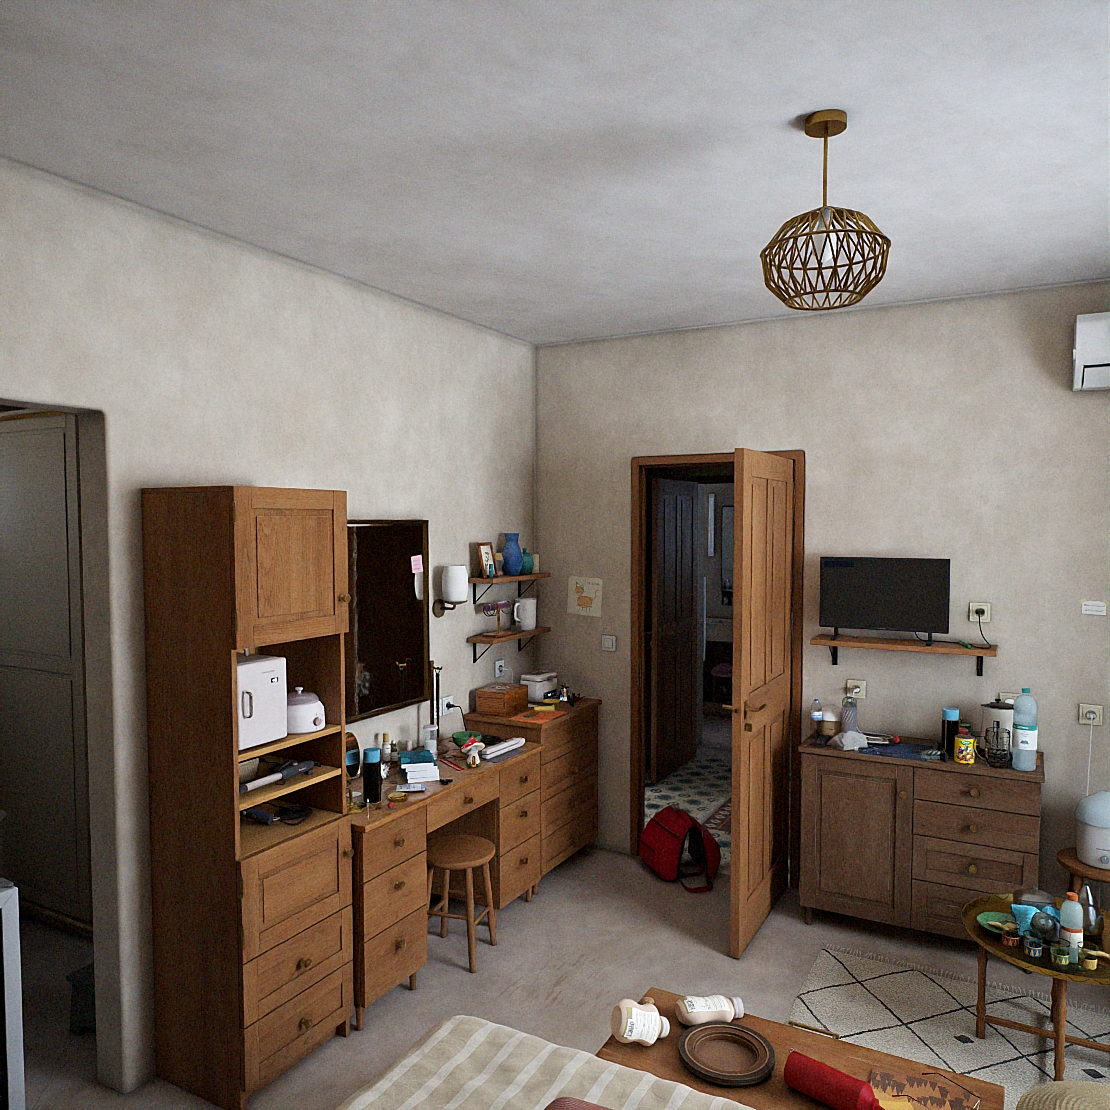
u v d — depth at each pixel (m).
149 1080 2.793
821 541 4.112
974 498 3.784
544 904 4.072
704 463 4.421
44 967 3.503
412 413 3.900
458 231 2.930
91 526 2.674
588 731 4.561
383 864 3.089
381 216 2.785
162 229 2.766
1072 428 3.593
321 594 2.840
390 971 3.138
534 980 3.398
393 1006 3.218
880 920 3.668
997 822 3.432
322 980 2.882
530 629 4.607
